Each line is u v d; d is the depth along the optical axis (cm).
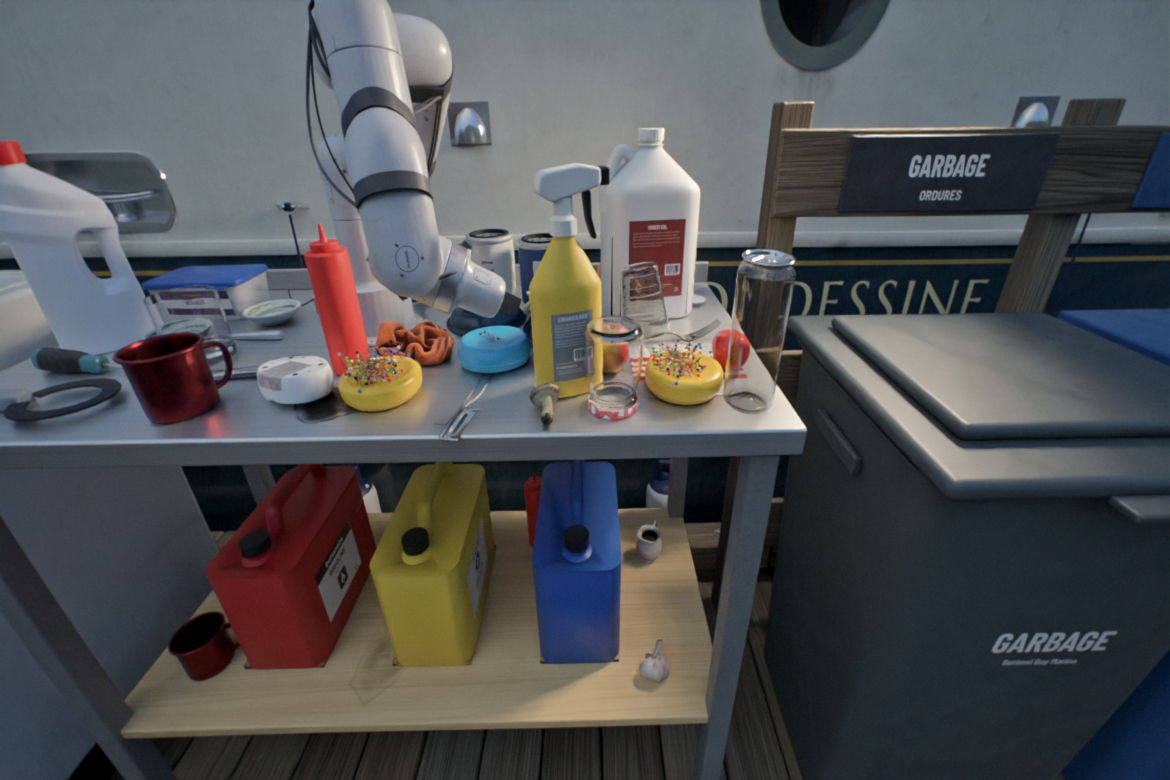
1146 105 131.4
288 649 91.8
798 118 88.4
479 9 119.9
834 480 85.8
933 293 152.6
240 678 93.1
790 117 88.4
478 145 132.6
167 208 146.3
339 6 47.9
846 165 89.7
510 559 118.1
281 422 60.2
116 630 107.3
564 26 121.7
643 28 122.2
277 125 129.8
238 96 126.9
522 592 109.8
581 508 91.8
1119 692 76.9
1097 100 88.1
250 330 86.6
